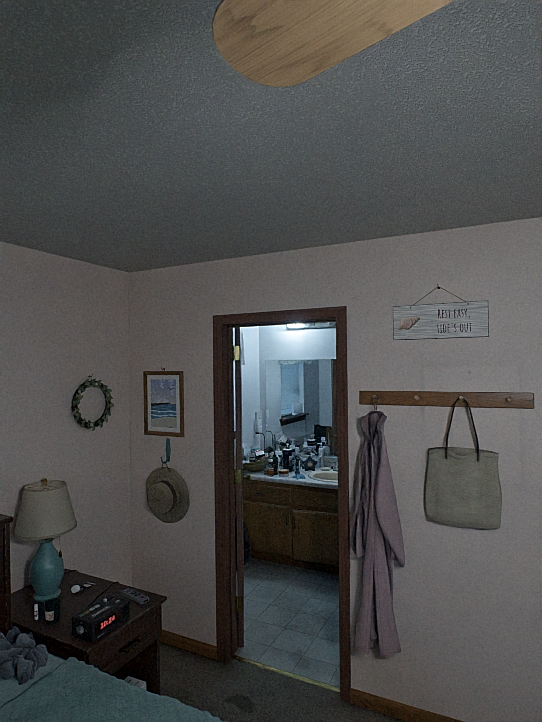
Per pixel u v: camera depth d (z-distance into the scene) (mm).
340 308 2434
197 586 2854
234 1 463
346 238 2354
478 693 2131
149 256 2683
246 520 4198
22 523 2184
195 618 2859
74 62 968
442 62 983
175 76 1022
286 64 536
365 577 2207
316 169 1522
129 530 3089
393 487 2210
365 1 446
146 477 3043
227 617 2774
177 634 2917
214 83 1050
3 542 2005
